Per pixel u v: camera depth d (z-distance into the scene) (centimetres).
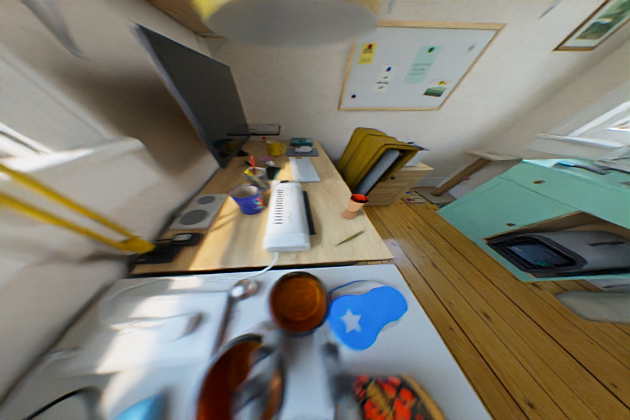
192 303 21.7
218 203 45.0
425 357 18.8
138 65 35.5
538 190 79.6
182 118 49.2
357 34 13.1
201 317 20.4
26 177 14.5
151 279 26.5
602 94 81.6
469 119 107.2
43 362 18.3
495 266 95.7
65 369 16.6
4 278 16.9
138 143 30.1
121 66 31.8
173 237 33.5
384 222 128.0
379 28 66.2
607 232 80.5
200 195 48.4
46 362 18.3
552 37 72.4
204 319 20.2
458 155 137.7
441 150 131.3
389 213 137.7
